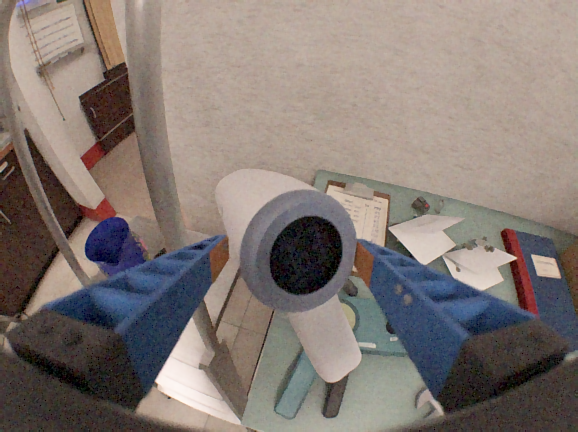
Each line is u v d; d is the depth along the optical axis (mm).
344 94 460
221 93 525
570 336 272
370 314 351
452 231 498
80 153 1733
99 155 1970
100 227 356
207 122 601
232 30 401
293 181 110
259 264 91
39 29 875
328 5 330
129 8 94
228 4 358
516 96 326
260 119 559
